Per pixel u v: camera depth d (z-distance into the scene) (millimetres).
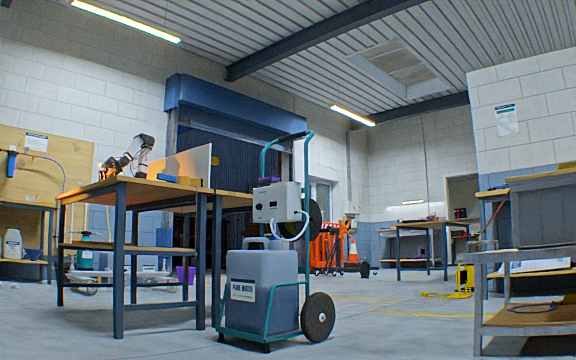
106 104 5043
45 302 2504
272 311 1696
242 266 1793
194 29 5554
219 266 2220
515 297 2776
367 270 5938
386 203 9459
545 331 1184
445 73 6937
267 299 1689
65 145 4530
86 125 4795
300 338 1904
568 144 2988
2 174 3870
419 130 9106
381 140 9802
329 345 1742
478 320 1378
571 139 2971
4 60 3979
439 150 8689
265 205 1997
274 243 1815
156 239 5348
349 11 5064
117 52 5240
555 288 2892
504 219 3339
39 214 4169
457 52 6057
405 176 9206
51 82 4469
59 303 2433
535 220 1337
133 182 1874
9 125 4003
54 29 4523
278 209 1930
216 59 6523
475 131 3647
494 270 3327
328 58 6521
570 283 2800
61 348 1394
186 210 3193
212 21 5326
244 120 6557
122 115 5212
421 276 5862
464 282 3203
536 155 3196
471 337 1681
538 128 3206
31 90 4251
